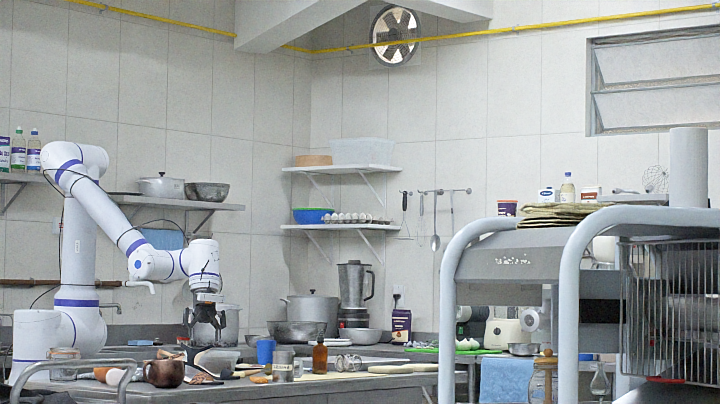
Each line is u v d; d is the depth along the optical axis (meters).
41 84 6.591
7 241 6.419
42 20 6.604
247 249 7.671
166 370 4.126
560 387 2.785
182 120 7.306
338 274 7.625
